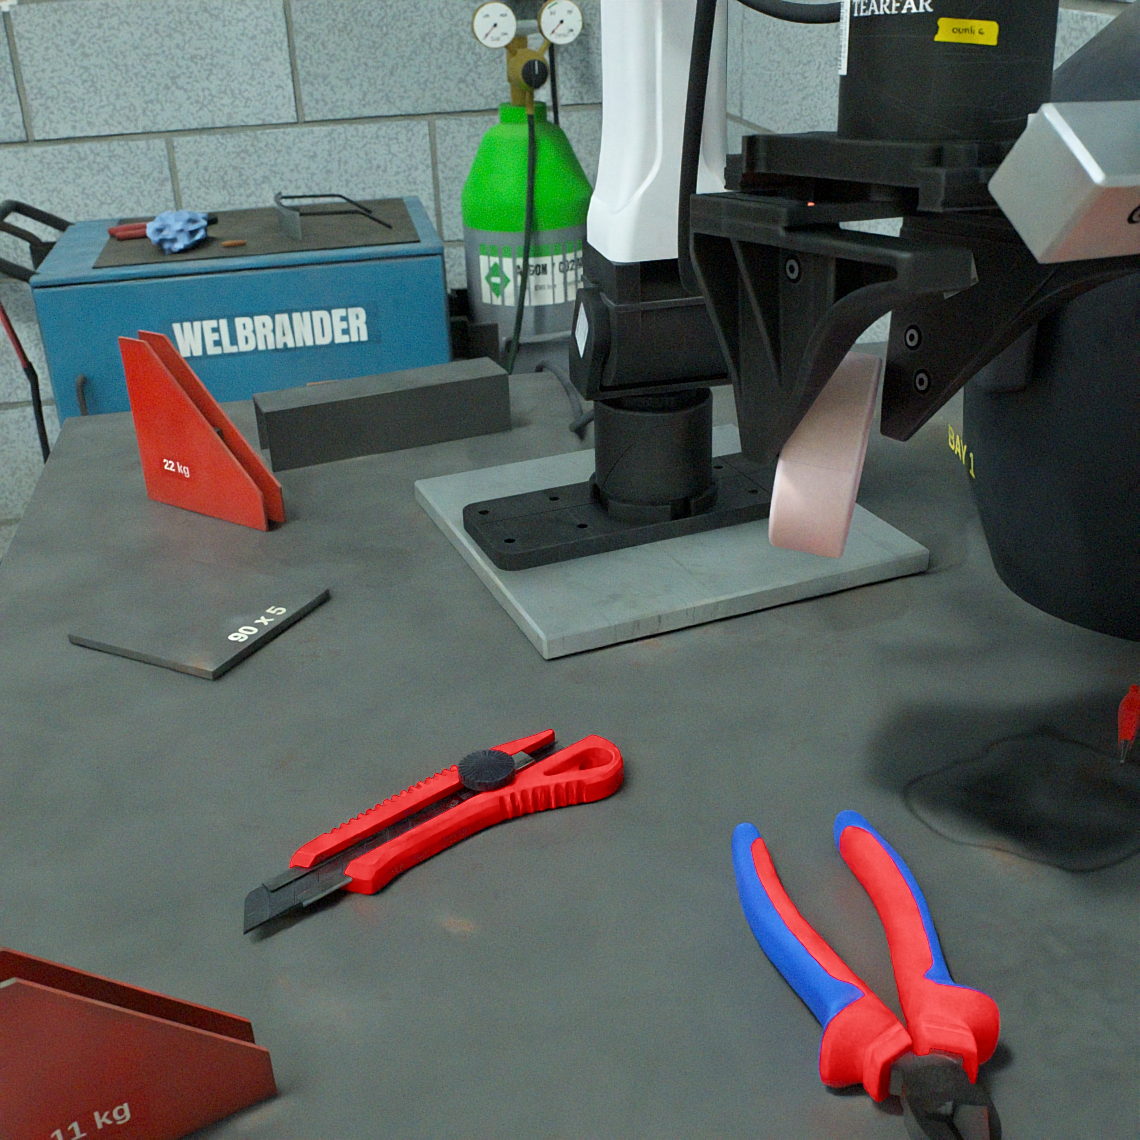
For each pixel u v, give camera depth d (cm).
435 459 84.6
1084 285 38.2
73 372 183.1
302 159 231.6
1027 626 62.7
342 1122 38.0
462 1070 39.7
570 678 59.9
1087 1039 39.8
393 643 63.3
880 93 34.8
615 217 60.9
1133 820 49.2
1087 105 28.4
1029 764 52.7
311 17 222.0
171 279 180.4
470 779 50.4
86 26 216.0
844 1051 37.4
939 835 48.9
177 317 182.6
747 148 38.1
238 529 75.9
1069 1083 38.3
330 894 47.1
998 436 60.7
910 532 72.4
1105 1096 37.9
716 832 49.5
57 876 48.4
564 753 52.6
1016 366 55.8
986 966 42.8
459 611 66.0
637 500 69.2
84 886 47.9
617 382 64.9
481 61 230.3
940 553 70.0
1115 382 54.7
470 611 66.0
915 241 33.5
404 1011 41.9
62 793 53.1
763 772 52.9
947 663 59.9
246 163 230.2
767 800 51.2
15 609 67.8
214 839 50.2
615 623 61.8
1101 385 55.1
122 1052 35.5
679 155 59.7
